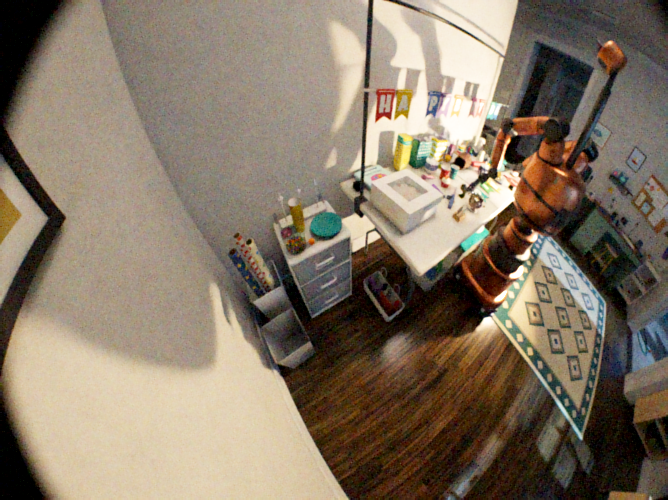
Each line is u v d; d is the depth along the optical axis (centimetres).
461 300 159.3
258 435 51.6
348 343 137.1
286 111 74.5
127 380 16.4
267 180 92.6
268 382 92.9
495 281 122.6
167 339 33.1
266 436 56.1
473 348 134.8
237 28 38.5
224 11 31.3
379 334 141.8
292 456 63.8
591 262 192.9
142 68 25.7
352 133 103.4
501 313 151.3
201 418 31.3
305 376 121.7
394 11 59.4
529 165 79.8
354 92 85.6
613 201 150.5
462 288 166.2
